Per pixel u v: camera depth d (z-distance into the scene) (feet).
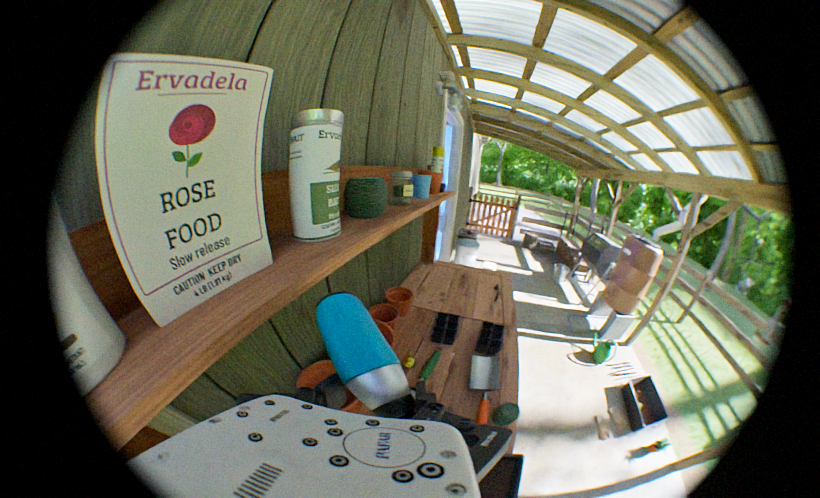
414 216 1.474
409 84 1.961
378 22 0.808
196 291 0.274
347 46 0.778
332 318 0.452
